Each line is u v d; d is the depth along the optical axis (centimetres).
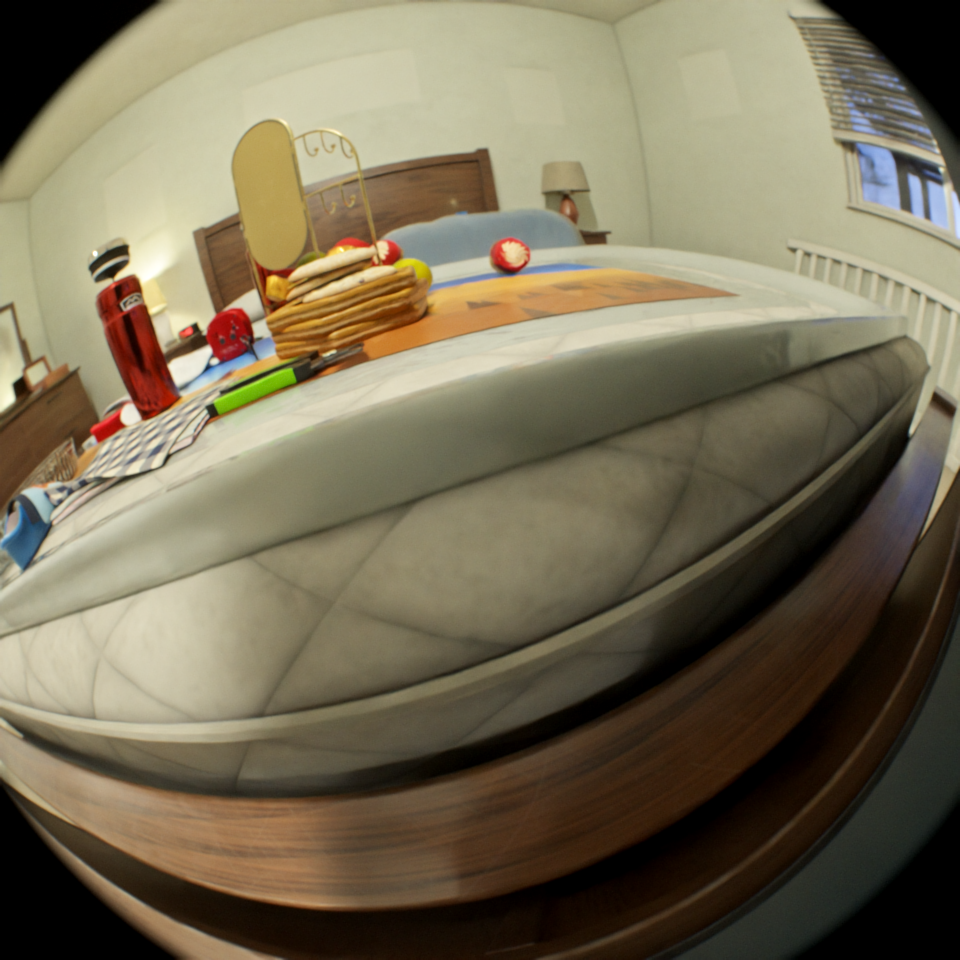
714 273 50.3
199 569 10.2
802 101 47.8
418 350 25.9
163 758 9.1
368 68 98.3
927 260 41.0
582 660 12.1
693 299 31.2
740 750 8.9
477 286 49.3
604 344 21.2
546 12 85.8
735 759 8.6
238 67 64.5
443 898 6.2
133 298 24.7
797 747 11.5
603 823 8.2
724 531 11.7
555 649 9.4
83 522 15.3
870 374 15.7
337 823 8.8
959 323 36.8
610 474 11.5
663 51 88.0
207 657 8.3
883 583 11.4
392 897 6.1
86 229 75.8
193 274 133.8
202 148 91.9
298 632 9.0
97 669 7.0
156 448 20.1
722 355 18.1
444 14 80.2
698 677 12.1
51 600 8.7
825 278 100.1
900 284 62.2
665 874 6.6
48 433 80.6
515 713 12.9
